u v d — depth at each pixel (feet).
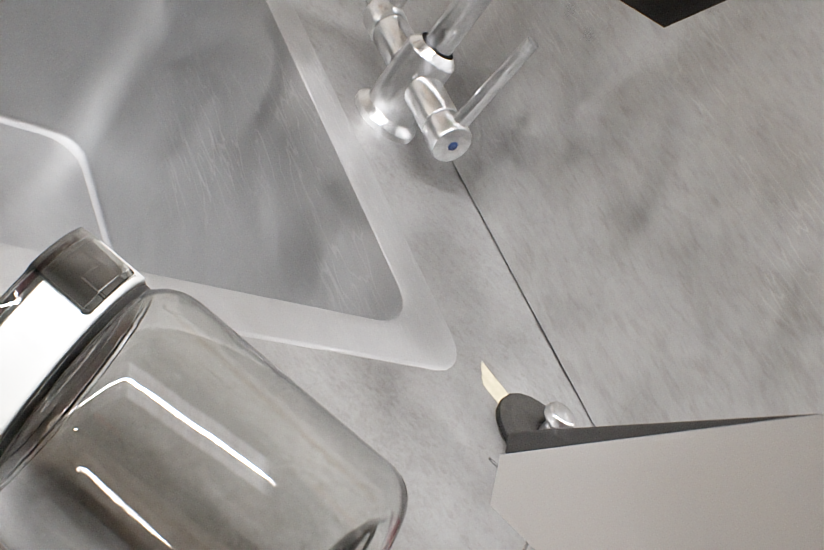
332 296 2.700
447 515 2.149
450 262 2.772
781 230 2.410
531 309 2.859
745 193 2.483
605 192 2.747
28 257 1.926
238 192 3.024
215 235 3.060
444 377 2.439
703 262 2.530
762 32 2.515
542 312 2.825
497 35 3.080
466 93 3.128
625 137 2.731
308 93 2.895
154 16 3.410
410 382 2.354
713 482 0.246
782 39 2.478
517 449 0.328
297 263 2.808
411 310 2.517
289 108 2.938
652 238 2.633
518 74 3.005
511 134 2.989
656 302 2.599
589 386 2.692
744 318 2.439
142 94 3.437
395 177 2.886
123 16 3.412
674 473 0.258
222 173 3.088
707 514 0.244
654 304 2.602
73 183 3.493
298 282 2.793
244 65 3.106
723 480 0.243
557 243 2.826
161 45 3.409
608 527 0.274
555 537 0.293
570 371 2.737
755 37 2.526
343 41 3.222
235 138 3.075
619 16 2.800
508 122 3.003
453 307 2.645
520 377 2.620
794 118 2.429
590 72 2.836
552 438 0.317
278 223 2.886
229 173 3.066
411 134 3.042
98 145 3.558
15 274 1.883
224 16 3.212
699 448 0.253
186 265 3.127
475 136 3.079
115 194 3.442
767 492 0.230
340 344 2.285
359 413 2.191
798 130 2.419
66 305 1.415
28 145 3.483
